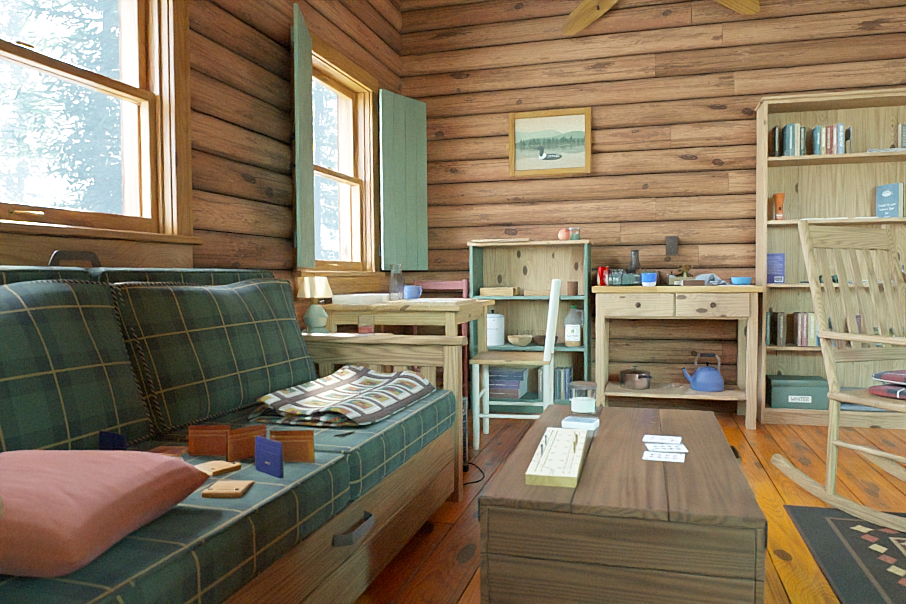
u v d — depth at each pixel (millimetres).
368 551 1767
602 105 4378
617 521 1198
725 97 4152
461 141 4619
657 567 1182
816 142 3803
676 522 1171
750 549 1138
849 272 3941
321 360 2723
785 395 3857
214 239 2668
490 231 4584
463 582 1898
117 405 1649
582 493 1277
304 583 1433
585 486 1319
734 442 3452
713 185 4175
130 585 934
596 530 1210
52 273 1698
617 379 4391
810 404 3822
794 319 3944
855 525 2262
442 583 1893
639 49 4268
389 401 2138
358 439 1764
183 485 1181
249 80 2885
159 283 1978
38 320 1511
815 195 3974
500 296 4261
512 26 4479
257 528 1230
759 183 3955
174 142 2392
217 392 2019
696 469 1425
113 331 1747
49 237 1884
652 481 1346
